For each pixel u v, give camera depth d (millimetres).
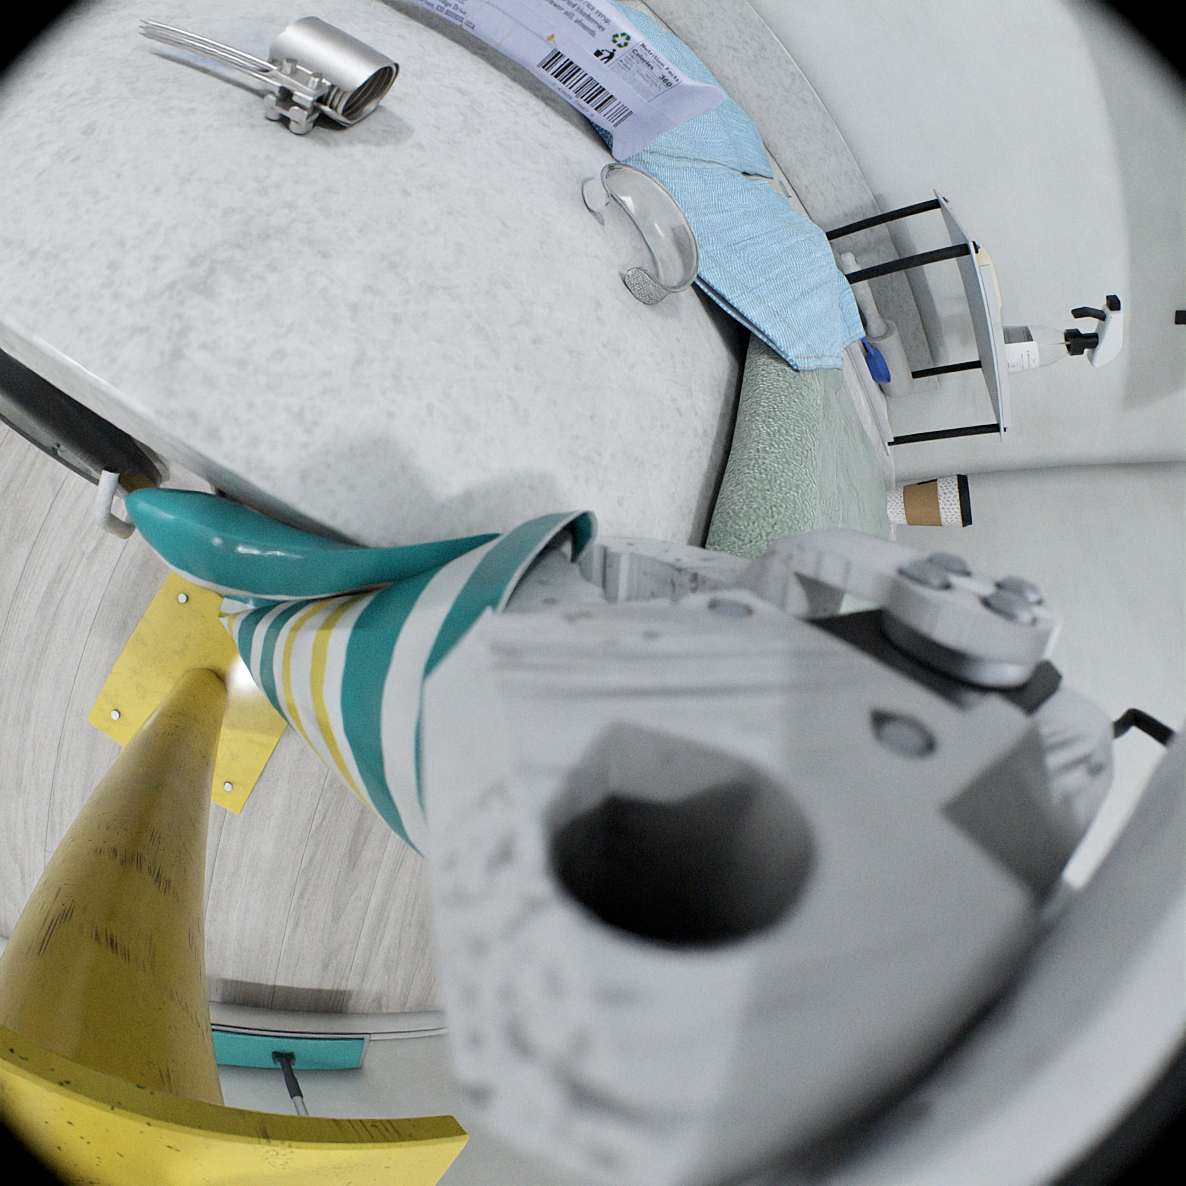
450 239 99
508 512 116
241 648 117
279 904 704
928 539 704
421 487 99
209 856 618
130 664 547
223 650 682
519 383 118
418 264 94
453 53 87
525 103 112
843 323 354
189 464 76
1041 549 529
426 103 85
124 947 79
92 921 76
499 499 114
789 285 192
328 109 59
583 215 134
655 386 160
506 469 115
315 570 82
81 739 463
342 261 80
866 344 423
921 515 433
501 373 113
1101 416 394
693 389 178
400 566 89
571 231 130
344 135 71
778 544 54
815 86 242
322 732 85
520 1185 372
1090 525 464
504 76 104
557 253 126
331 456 84
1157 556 350
